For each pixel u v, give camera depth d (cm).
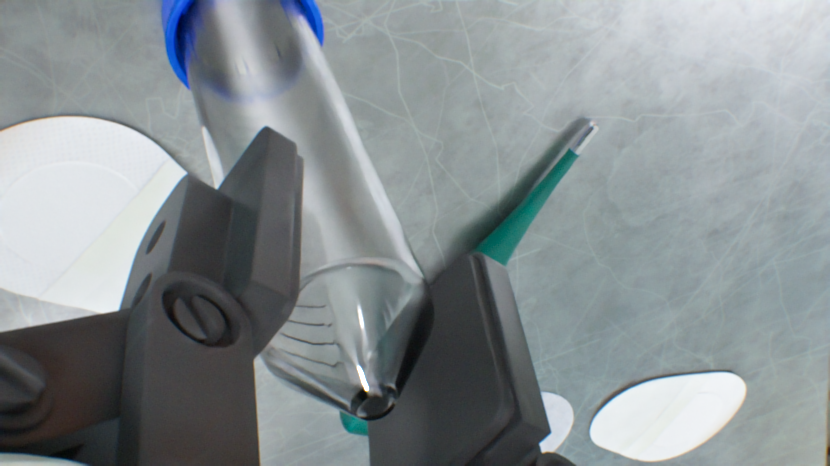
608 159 27.9
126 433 8.2
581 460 39.8
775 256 34.1
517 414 11.9
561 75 25.2
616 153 27.9
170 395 8.4
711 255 32.8
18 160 21.5
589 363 35.0
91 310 25.5
